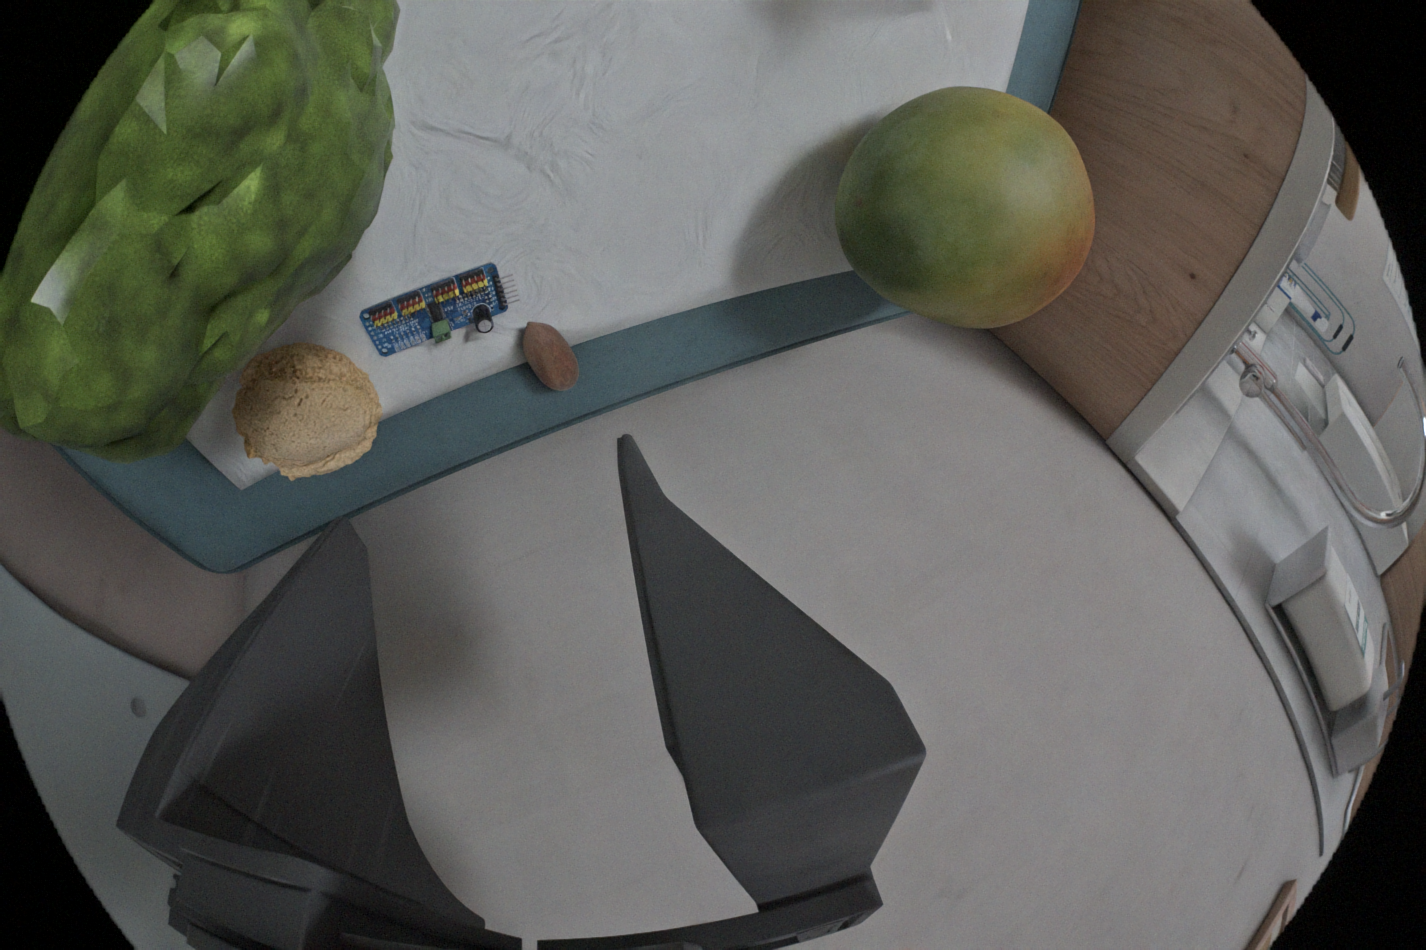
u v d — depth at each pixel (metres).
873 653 0.248
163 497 0.141
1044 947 0.138
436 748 0.210
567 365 0.209
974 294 0.173
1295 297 0.529
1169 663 0.227
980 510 0.303
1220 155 0.146
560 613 0.260
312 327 0.144
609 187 0.168
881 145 0.150
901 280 0.179
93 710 0.078
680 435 0.338
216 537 0.177
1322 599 0.169
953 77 0.178
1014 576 0.273
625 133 0.152
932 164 0.140
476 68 0.108
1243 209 0.150
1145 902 0.136
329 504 0.211
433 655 0.241
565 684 0.237
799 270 0.253
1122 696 0.219
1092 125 0.227
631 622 0.258
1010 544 0.287
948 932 0.155
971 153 0.133
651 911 0.170
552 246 0.177
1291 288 0.486
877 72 0.166
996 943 0.146
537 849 0.185
